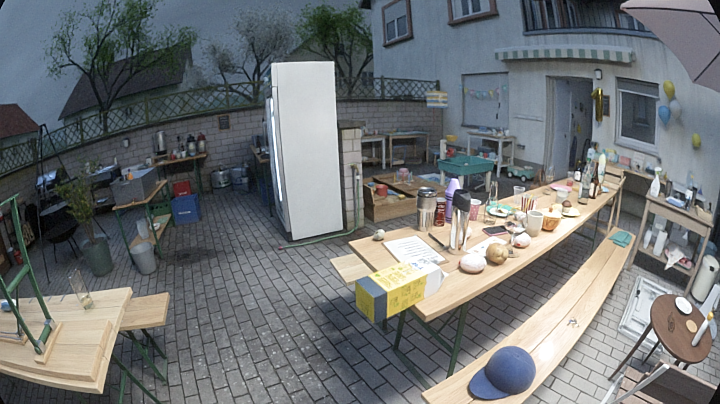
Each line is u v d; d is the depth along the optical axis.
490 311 1.621
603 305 1.365
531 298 1.667
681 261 1.067
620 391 0.432
